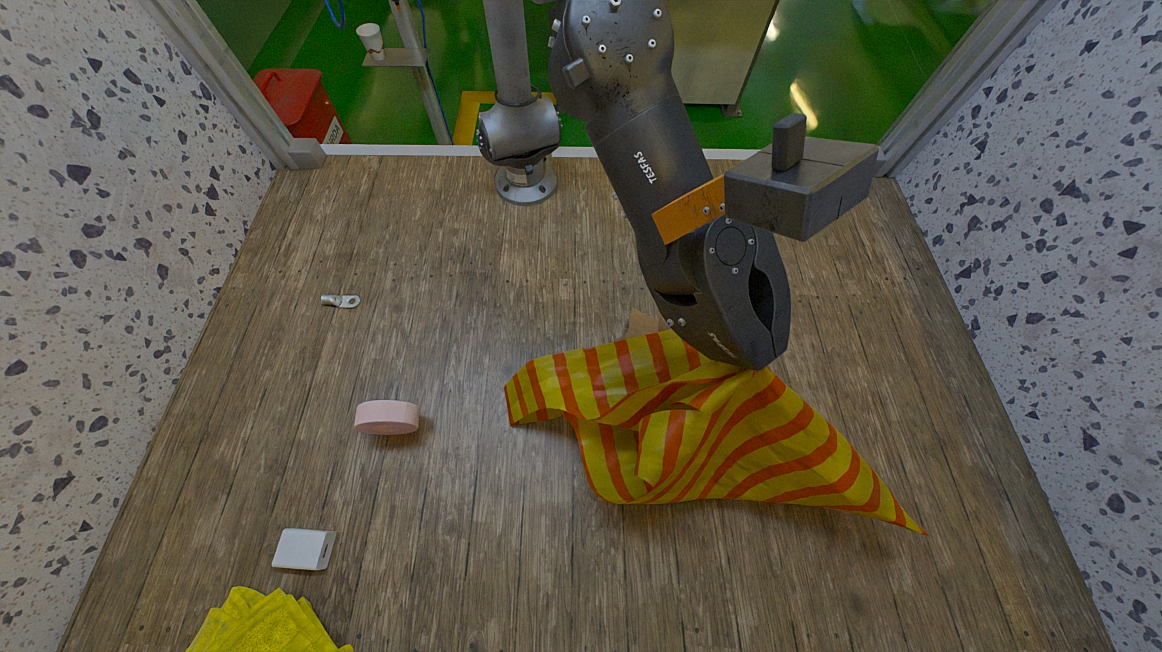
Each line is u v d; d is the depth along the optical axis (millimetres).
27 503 373
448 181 681
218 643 368
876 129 1982
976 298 553
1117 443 405
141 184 472
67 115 400
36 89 375
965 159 570
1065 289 451
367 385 520
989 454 488
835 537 447
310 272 597
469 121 1960
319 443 487
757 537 446
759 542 444
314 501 458
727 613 415
